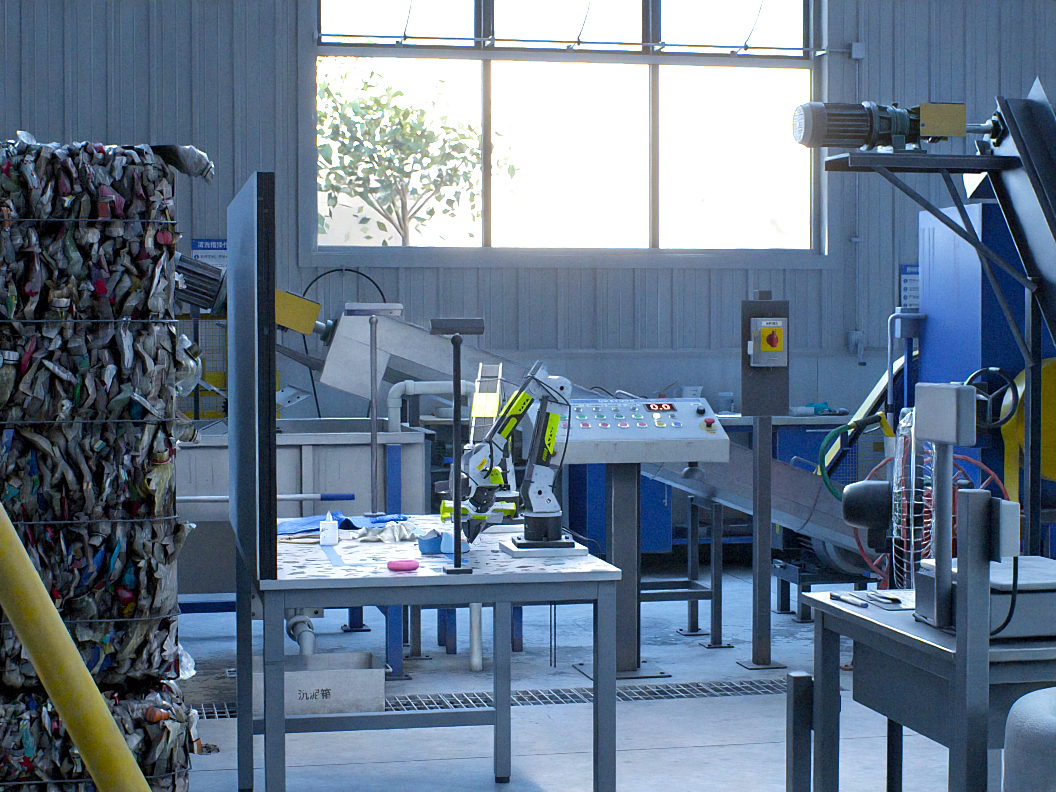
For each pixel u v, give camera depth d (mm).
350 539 5106
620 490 7545
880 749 6214
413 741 6359
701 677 7496
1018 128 7803
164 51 10426
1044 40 11505
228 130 10514
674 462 8225
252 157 10546
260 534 4297
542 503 4773
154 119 10414
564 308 10945
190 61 10455
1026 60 11486
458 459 4410
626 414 7570
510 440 5289
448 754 6166
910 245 11371
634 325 11024
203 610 8511
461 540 4797
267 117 10556
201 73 10472
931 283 8755
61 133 10328
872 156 7728
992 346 8274
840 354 11275
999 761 3790
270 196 4275
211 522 7380
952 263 8533
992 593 3123
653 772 5912
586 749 6235
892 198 11335
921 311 8867
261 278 4277
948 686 3230
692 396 10927
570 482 10813
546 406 4789
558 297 10920
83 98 10345
